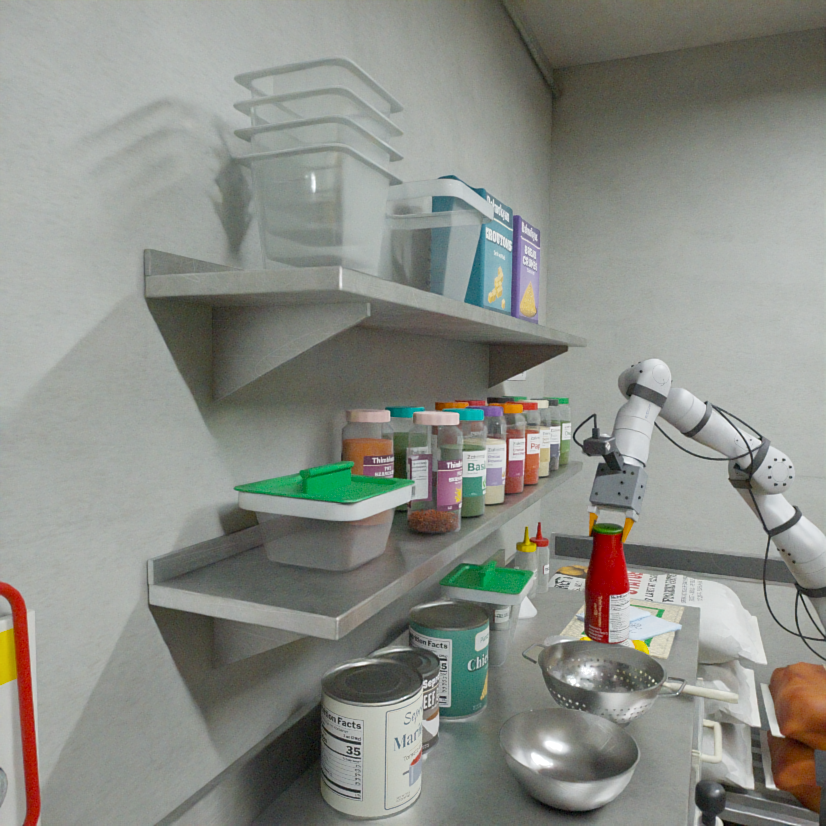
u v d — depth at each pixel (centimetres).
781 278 232.2
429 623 131.9
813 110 225.6
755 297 235.7
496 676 149.0
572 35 232.2
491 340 168.9
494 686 144.2
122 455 77.2
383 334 136.4
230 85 91.2
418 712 104.0
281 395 105.1
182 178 83.8
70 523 71.2
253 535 98.2
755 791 208.4
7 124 63.0
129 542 78.7
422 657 124.7
